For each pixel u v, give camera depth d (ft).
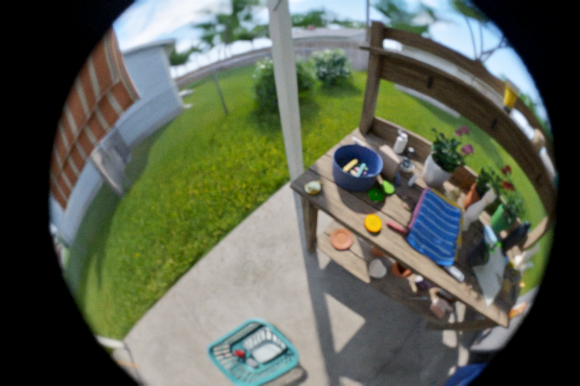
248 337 2.520
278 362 2.108
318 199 1.631
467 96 0.900
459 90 0.945
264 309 3.045
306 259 3.848
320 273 3.597
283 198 5.085
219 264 3.760
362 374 1.681
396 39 1.062
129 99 0.464
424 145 1.843
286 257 3.903
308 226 2.558
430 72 1.097
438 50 0.790
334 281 3.442
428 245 1.177
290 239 4.217
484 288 0.656
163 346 1.628
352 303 3.042
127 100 0.454
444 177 1.385
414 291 2.353
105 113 0.325
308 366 2.030
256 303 3.137
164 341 1.789
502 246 0.831
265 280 3.524
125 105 0.460
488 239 0.996
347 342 2.400
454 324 1.342
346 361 2.041
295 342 2.494
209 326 2.583
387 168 1.700
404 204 1.519
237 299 3.175
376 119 2.179
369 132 2.408
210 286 3.335
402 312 2.650
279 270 3.689
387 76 1.565
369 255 3.025
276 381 1.686
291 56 2.165
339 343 2.408
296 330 2.702
